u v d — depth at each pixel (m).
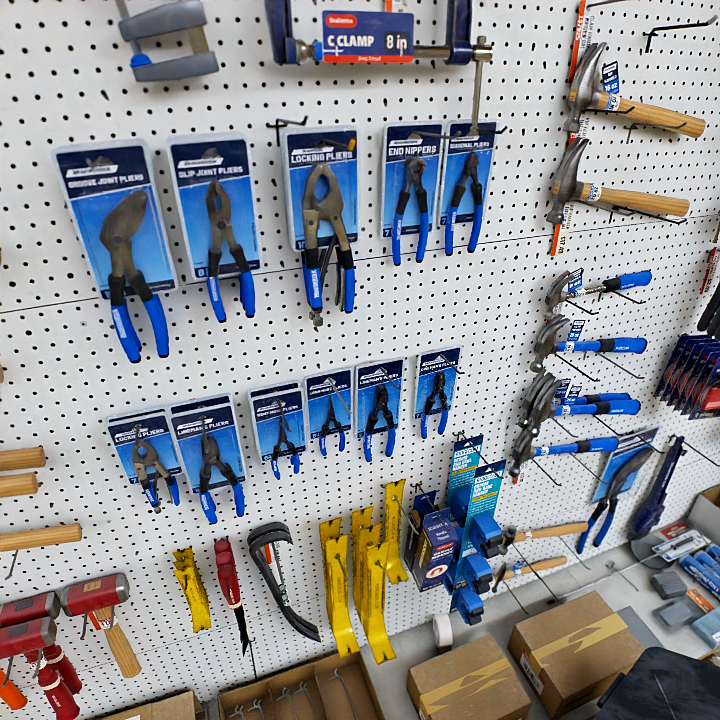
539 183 0.871
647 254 1.057
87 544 0.912
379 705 1.223
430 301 0.915
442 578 1.180
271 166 0.700
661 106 0.881
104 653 1.084
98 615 0.935
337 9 0.629
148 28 0.532
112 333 0.736
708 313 1.119
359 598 1.264
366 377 0.919
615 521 1.631
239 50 0.615
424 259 0.866
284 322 0.830
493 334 1.011
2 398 0.723
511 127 0.799
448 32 0.648
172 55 0.592
